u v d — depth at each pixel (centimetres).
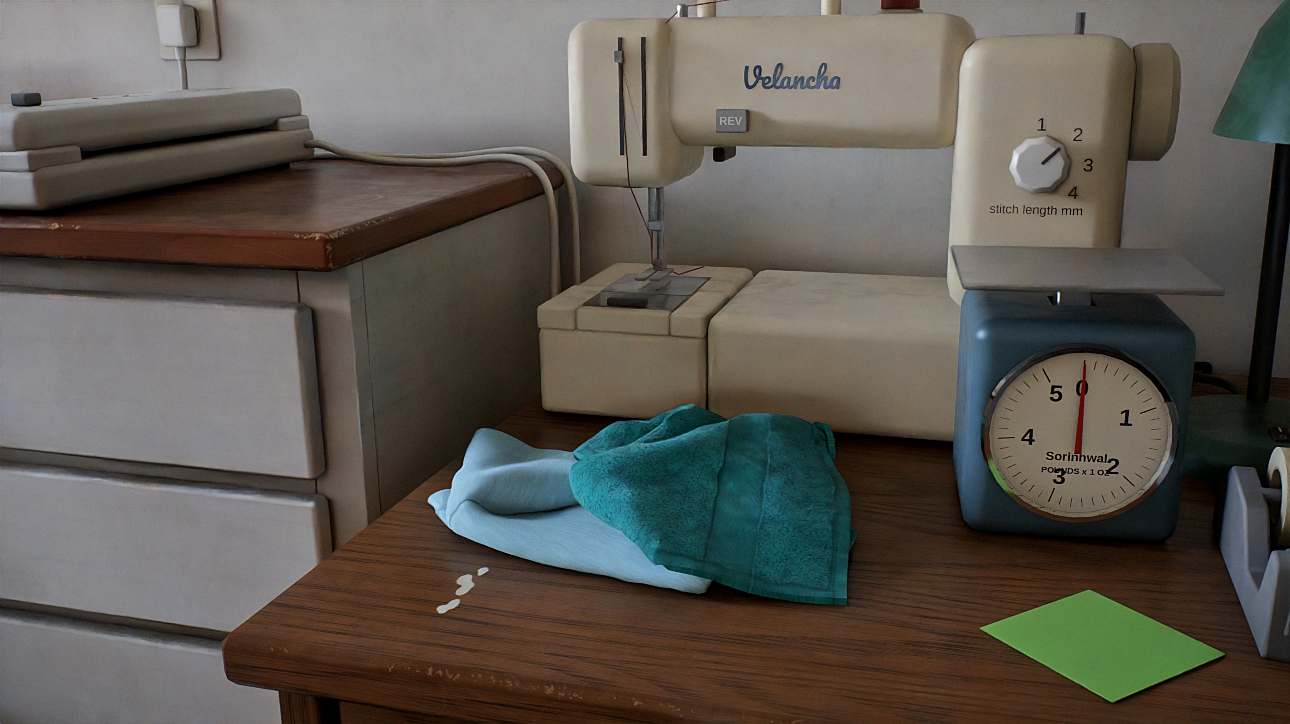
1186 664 53.4
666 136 85.2
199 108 96.3
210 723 87.3
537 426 86.9
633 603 60.0
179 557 84.2
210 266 79.8
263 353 77.9
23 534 87.9
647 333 84.7
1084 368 63.1
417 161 106.1
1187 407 63.5
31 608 92.4
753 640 56.2
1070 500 65.4
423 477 88.8
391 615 59.1
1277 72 61.1
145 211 83.2
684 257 112.1
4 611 91.9
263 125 105.4
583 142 86.7
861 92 80.7
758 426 72.2
